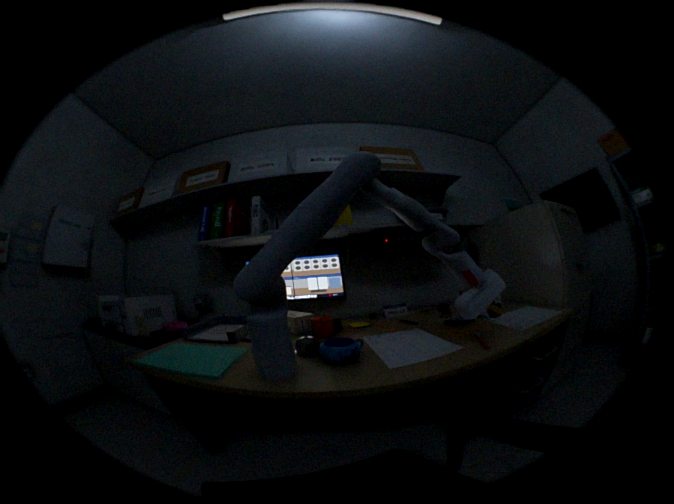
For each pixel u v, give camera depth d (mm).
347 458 281
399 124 1224
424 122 1141
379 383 289
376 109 1027
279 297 421
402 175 903
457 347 381
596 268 478
